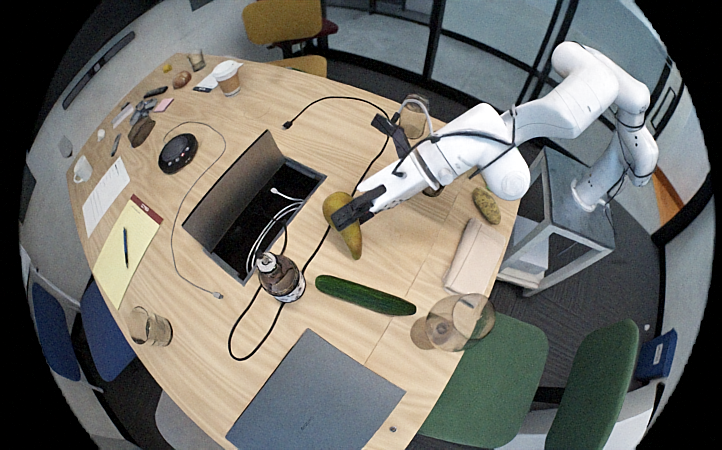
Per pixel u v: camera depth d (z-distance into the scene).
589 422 0.339
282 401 0.407
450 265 0.545
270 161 0.627
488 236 0.556
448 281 0.505
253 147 0.566
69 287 0.859
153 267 0.522
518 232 1.060
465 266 0.522
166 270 0.522
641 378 0.819
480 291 0.503
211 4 1.047
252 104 0.772
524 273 1.082
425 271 0.546
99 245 0.534
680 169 1.362
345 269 0.545
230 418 0.390
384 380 0.434
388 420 0.412
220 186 0.525
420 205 0.614
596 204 0.677
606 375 0.388
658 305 1.132
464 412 0.643
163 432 0.463
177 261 0.534
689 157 1.089
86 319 0.632
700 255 0.617
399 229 0.586
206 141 0.701
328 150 0.680
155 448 0.726
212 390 0.414
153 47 0.903
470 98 1.807
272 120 0.733
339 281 0.496
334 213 0.455
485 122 0.333
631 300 1.193
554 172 0.733
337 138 0.699
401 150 0.417
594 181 0.600
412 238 0.578
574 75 0.283
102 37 0.464
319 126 0.719
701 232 0.644
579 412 0.409
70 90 0.475
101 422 0.516
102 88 0.723
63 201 0.724
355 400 0.416
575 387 0.503
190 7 0.930
